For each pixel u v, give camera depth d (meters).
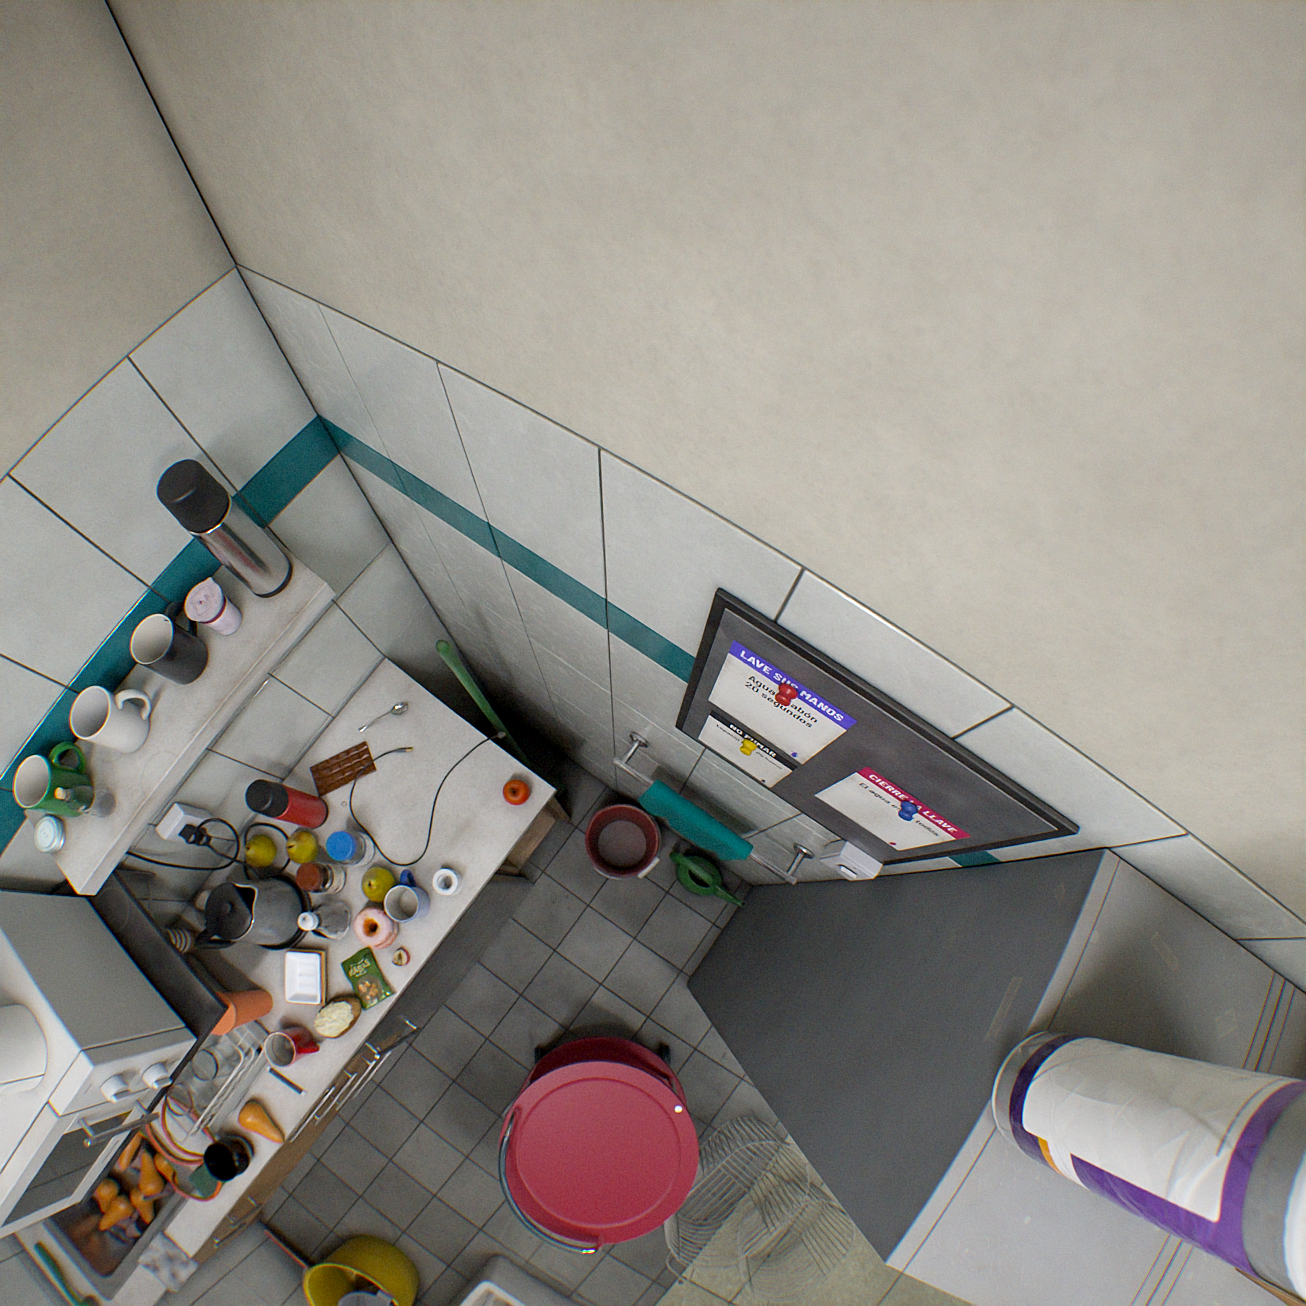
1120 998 0.441
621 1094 1.452
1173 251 0.166
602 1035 1.776
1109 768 0.421
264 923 1.139
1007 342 0.244
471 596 1.258
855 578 0.460
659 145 0.266
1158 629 0.300
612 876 2.175
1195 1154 0.214
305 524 1.052
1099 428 0.243
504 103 0.289
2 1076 0.510
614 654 0.970
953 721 0.517
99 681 0.808
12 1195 0.514
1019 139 0.173
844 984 0.869
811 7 0.174
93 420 0.608
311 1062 1.174
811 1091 0.713
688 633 0.731
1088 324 0.211
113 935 0.898
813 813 0.957
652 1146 1.397
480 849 1.373
